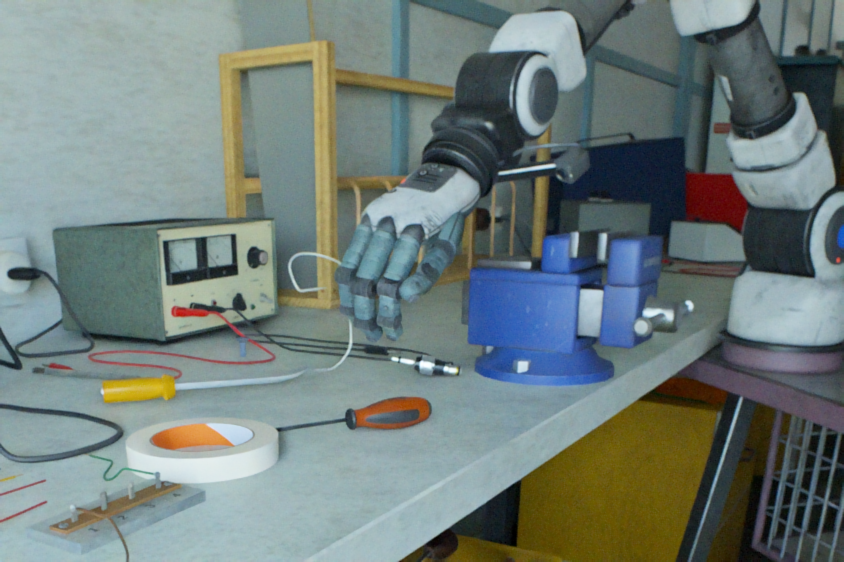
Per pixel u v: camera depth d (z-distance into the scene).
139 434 0.681
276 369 0.984
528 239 2.610
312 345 1.101
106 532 0.522
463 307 0.954
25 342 1.185
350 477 0.629
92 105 1.249
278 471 0.646
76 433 0.757
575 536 2.119
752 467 2.323
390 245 0.659
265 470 0.649
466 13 2.004
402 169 1.926
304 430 0.747
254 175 1.568
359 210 1.467
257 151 1.453
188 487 0.593
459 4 1.970
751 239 1.128
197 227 1.124
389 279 0.652
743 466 2.179
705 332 1.217
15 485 0.631
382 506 0.574
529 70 0.690
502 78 0.695
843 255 1.087
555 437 0.788
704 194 2.761
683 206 2.342
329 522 0.550
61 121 1.213
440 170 0.686
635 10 2.971
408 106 1.889
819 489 3.245
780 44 5.198
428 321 1.283
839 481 3.326
